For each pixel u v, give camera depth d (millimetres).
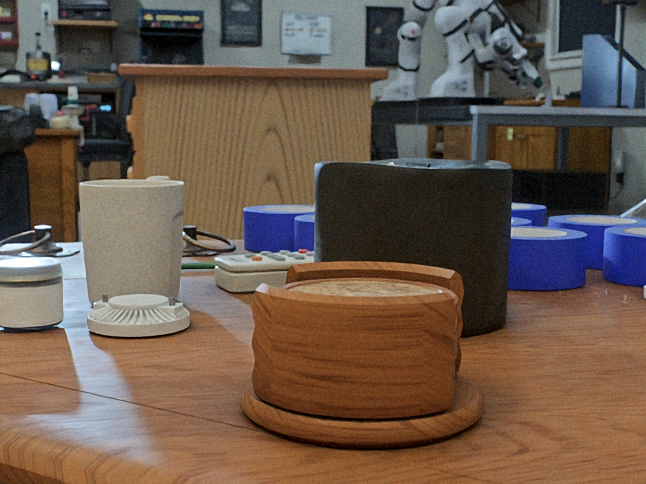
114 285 737
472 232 648
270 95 2258
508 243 692
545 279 845
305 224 982
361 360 422
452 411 445
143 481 400
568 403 503
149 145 2231
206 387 528
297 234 998
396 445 429
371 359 422
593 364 586
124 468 411
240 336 656
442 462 413
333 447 432
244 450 426
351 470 402
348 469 403
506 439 444
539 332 677
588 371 569
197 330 674
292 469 403
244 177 2275
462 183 640
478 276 657
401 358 424
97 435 444
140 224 729
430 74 7661
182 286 857
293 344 433
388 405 426
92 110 4936
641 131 5344
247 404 464
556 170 4592
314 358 427
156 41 6784
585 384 540
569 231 907
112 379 542
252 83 2248
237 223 2287
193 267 943
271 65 7343
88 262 748
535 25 6622
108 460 418
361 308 420
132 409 485
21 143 2905
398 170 636
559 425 465
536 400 508
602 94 3913
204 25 6751
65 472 420
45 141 3376
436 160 767
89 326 660
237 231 2290
